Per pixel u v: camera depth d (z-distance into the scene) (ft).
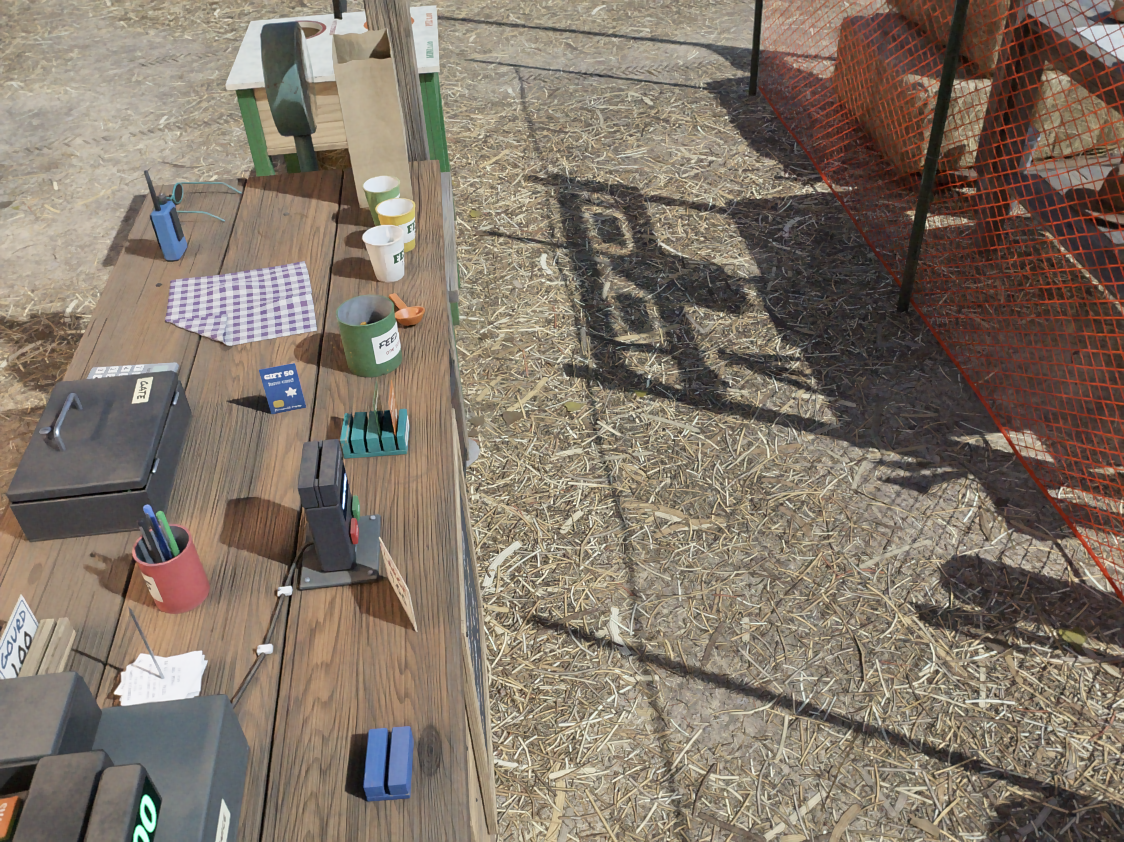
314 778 3.521
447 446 4.877
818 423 9.557
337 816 3.406
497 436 9.628
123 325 5.853
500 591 8.122
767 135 14.604
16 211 13.848
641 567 8.252
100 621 4.121
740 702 7.208
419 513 4.527
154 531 4.005
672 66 16.897
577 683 7.400
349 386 5.290
